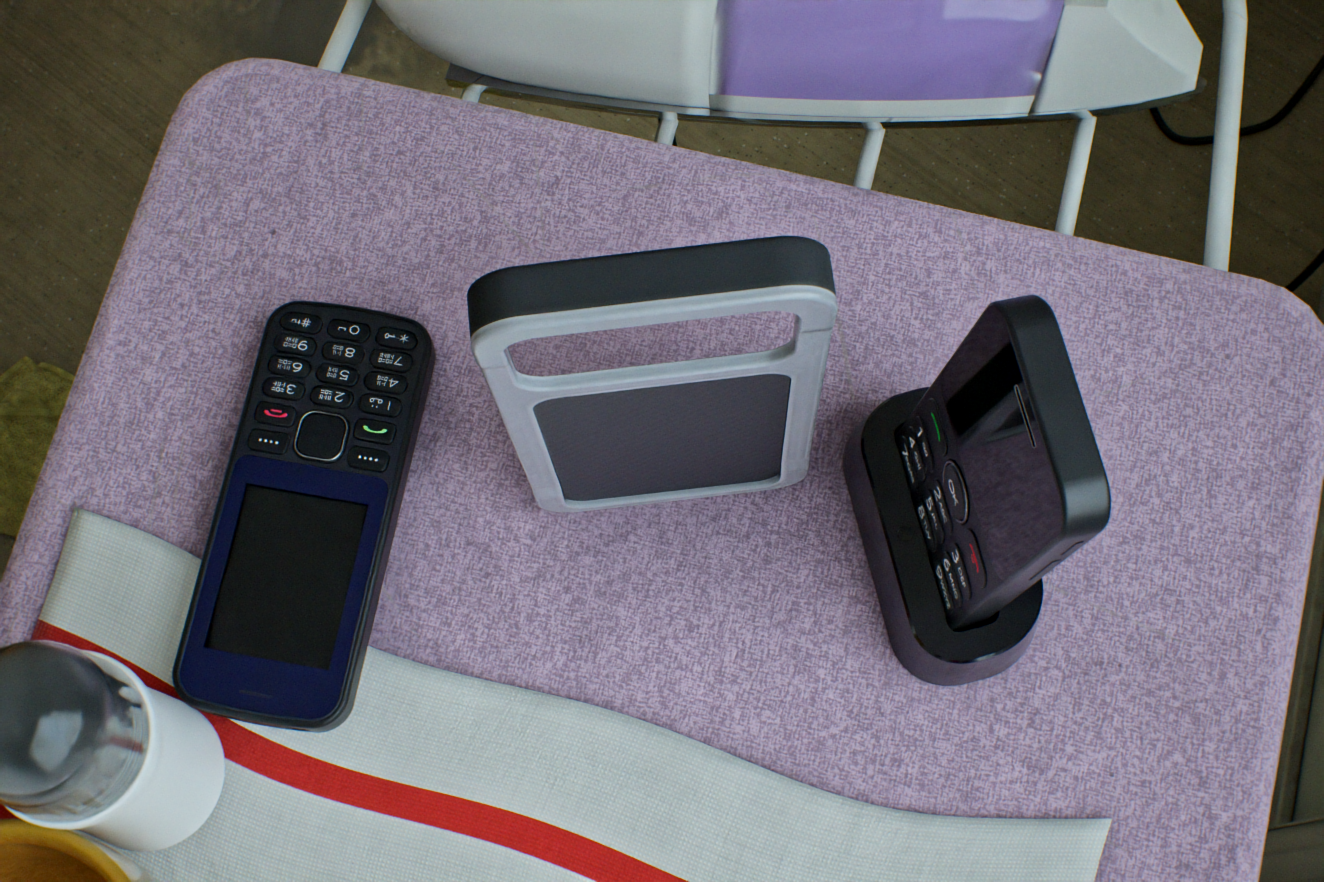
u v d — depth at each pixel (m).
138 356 0.514
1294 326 0.506
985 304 0.511
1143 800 0.468
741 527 0.494
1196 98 1.493
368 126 0.534
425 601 0.490
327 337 0.500
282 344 0.499
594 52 0.519
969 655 0.457
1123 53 0.513
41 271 1.479
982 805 0.470
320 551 0.482
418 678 0.483
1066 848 0.464
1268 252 1.450
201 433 0.507
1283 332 0.506
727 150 1.491
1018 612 0.456
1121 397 0.501
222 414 0.508
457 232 0.522
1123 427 0.499
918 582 0.465
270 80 0.539
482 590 0.491
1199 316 0.508
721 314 0.352
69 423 0.510
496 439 0.503
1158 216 1.462
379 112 0.535
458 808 0.472
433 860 0.469
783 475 0.481
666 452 0.452
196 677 0.469
